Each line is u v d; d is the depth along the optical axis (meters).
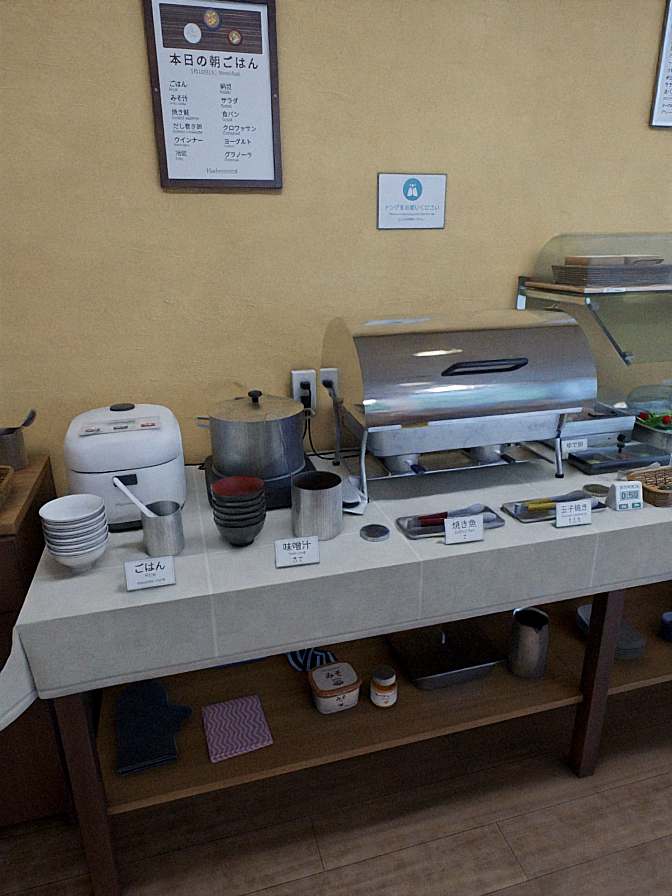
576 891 1.347
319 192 1.625
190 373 1.685
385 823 1.507
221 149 1.521
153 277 1.580
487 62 1.636
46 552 1.253
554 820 1.511
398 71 1.582
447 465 1.629
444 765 1.671
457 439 1.474
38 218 1.466
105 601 1.081
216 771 1.351
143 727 1.445
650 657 1.701
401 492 1.529
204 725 1.475
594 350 2.028
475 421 1.437
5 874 1.396
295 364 1.760
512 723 1.812
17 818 1.436
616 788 1.596
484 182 1.740
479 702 1.543
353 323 1.406
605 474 1.630
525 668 1.615
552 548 1.291
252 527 1.232
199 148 1.506
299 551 1.184
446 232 1.757
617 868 1.395
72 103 1.411
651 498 1.436
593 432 1.800
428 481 1.596
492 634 1.806
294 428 1.473
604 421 1.798
